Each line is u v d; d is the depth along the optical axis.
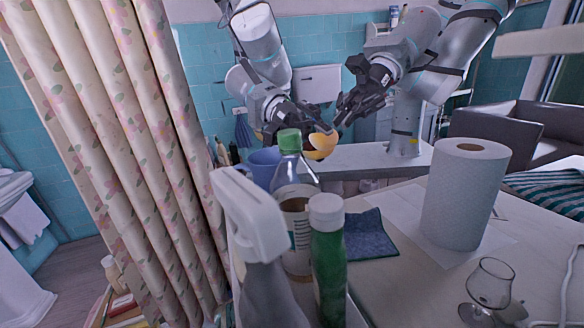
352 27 2.106
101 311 0.867
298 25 1.949
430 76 0.576
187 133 0.470
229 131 2.104
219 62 1.862
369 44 0.526
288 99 0.586
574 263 0.436
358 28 2.126
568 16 2.105
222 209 0.615
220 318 0.541
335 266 0.238
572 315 0.357
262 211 0.147
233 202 0.158
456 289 0.415
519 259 0.456
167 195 0.510
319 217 0.233
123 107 0.410
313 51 2.074
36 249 1.779
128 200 0.499
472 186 0.420
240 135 2.092
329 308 0.268
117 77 0.397
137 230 0.512
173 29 1.683
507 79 2.406
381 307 0.400
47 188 1.809
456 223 0.463
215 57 1.839
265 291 0.190
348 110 0.538
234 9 0.556
